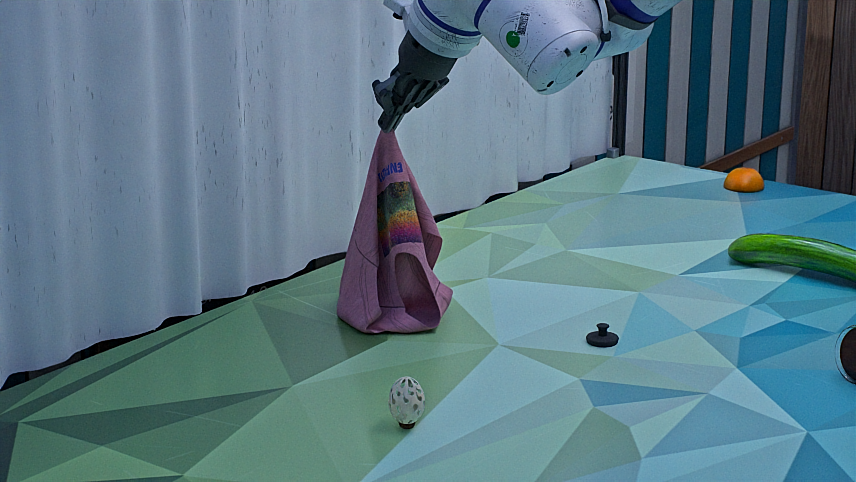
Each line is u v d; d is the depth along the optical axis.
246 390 2.018
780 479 1.780
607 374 2.069
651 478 1.782
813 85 5.051
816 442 1.873
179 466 1.810
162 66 2.165
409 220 2.202
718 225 2.692
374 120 2.553
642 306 2.314
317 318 2.265
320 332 2.212
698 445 1.864
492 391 2.016
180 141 2.204
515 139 2.860
